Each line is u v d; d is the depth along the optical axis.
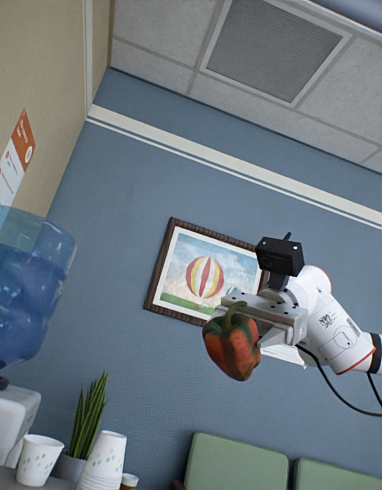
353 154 2.637
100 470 0.607
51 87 1.531
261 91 2.322
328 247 2.533
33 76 1.310
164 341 2.155
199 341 2.200
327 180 2.653
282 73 2.169
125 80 2.475
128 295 2.168
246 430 2.145
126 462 1.973
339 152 2.655
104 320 2.108
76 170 2.266
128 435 2.004
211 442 1.992
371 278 2.553
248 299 0.637
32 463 0.591
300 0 1.749
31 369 1.972
